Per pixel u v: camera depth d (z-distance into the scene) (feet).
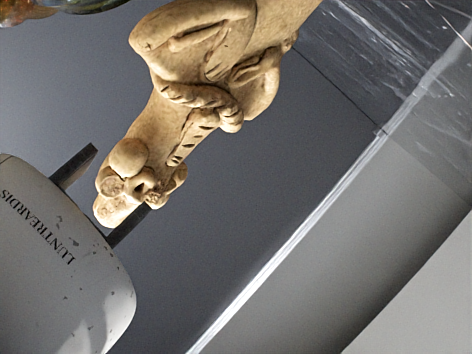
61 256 0.489
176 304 4.429
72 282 0.491
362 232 6.068
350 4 1.034
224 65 0.679
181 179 0.798
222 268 4.421
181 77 0.666
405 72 1.243
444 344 4.795
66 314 0.483
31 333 0.455
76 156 0.587
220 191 3.975
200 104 0.689
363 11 1.003
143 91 3.288
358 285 6.636
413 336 5.051
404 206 6.159
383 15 0.909
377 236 6.240
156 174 0.742
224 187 3.971
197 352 4.795
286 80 3.688
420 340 4.983
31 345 0.453
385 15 0.898
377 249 6.386
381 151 5.471
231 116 0.742
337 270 6.258
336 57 2.120
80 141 3.285
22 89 2.935
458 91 0.969
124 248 3.886
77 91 3.099
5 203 0.486
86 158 0.592
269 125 3.837
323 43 2.020
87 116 3.215
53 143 3.209
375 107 2.833
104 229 3.721
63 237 0.498
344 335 7.187
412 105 1.650
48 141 3.187
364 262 6.414
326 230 5.769
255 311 6.019
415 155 3.724
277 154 4.012
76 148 3.298
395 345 5.144
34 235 0.483
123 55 3.103
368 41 1.258
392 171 5.720
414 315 5.136
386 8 0.849
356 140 4.275
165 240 4.008
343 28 1.363
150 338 4.530
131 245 3.898
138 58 3.155
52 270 0.481
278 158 4.036
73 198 3.481
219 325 4.704
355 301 6.815
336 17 1.292
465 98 0.971
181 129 0.718
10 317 0.446
